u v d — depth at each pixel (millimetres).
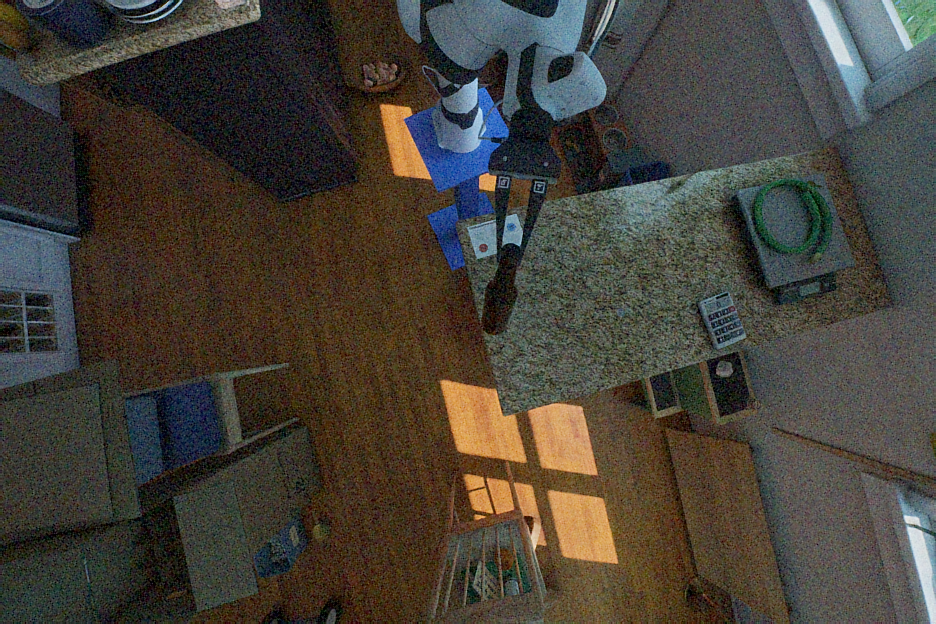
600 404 1493
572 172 1577
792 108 728
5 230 1287
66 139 1501
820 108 662
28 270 1346
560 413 1490
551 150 292
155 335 1529
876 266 632
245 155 1192
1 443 635
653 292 629
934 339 573
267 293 1544
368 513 1455
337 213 1575
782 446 998
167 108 885
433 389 1502
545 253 636
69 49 671
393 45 1657
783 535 1057
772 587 1075
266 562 1328
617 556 1432
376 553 1438
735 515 1174
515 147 295
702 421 1401
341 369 1511
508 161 301
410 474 1470
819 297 627
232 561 781
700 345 620
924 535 651
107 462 634
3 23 619
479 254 636
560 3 223
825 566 911
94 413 639
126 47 681
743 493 1132
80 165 1573
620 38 1036
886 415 683
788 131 753
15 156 1281
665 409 1253
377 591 1423
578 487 1461
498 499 1459
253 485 1054
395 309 1534
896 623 734
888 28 544
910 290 595
